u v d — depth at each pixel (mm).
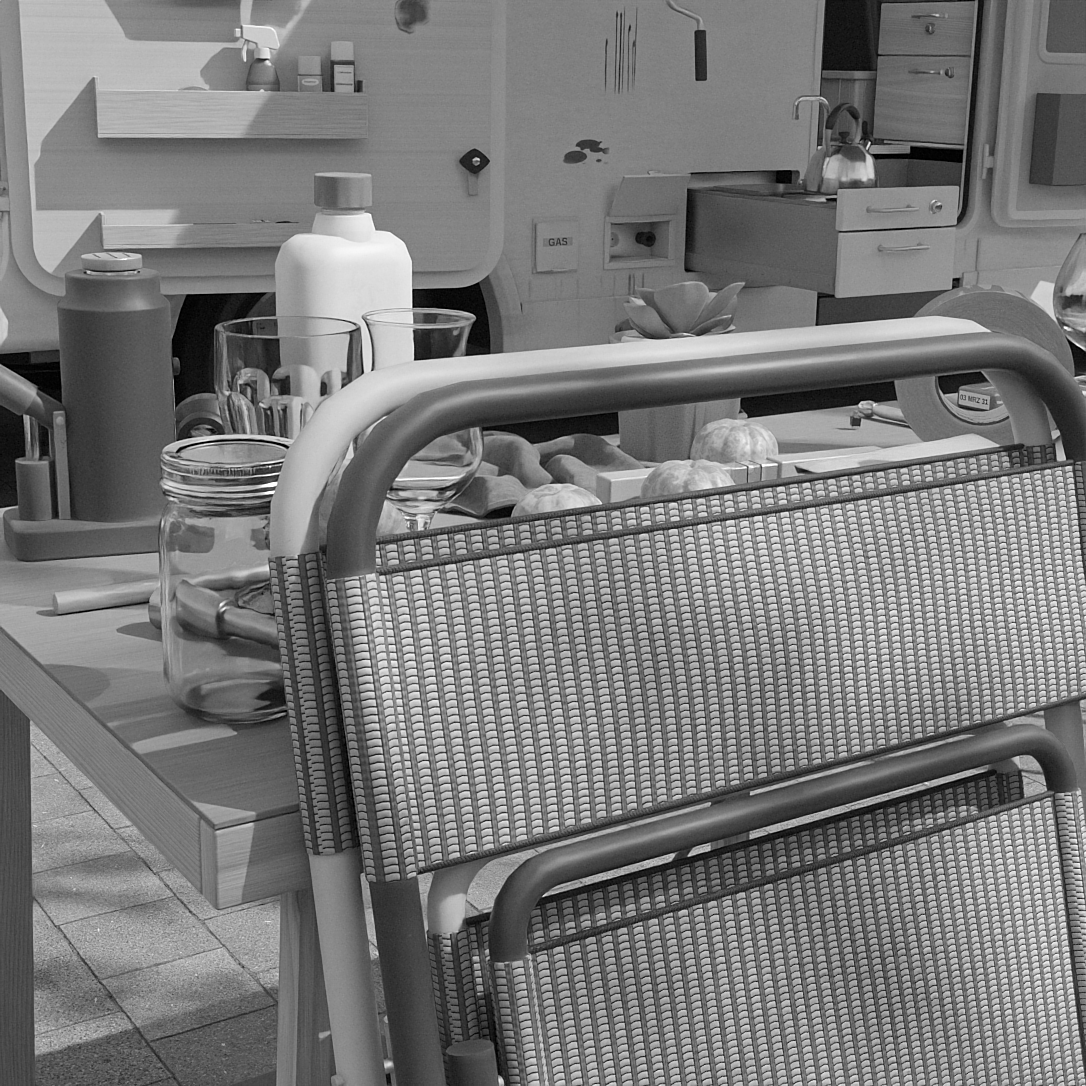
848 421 1673
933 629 952
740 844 913
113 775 888
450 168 3877
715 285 4757
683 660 861
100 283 1145
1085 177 5139
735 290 1428
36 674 984
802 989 893
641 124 4505
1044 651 999
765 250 4426
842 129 5675
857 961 913
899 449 1280
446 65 3816
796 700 899
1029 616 994
